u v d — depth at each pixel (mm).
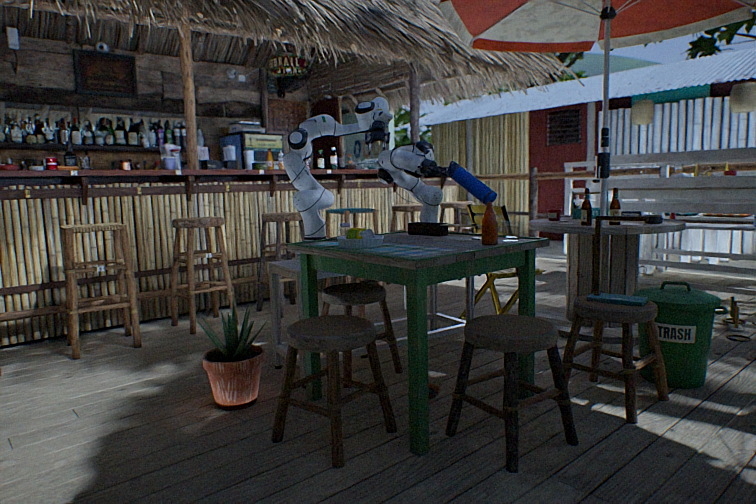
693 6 3677
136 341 3385
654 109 7475
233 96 6727
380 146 8916
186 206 4158
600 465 1852
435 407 2369
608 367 2812
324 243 2439
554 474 1810
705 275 5331
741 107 5780
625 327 2190
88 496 1749
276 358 2907
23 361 3185
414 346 1902
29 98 5330
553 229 3301
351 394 1982
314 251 2256
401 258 1846
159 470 1899
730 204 3875
